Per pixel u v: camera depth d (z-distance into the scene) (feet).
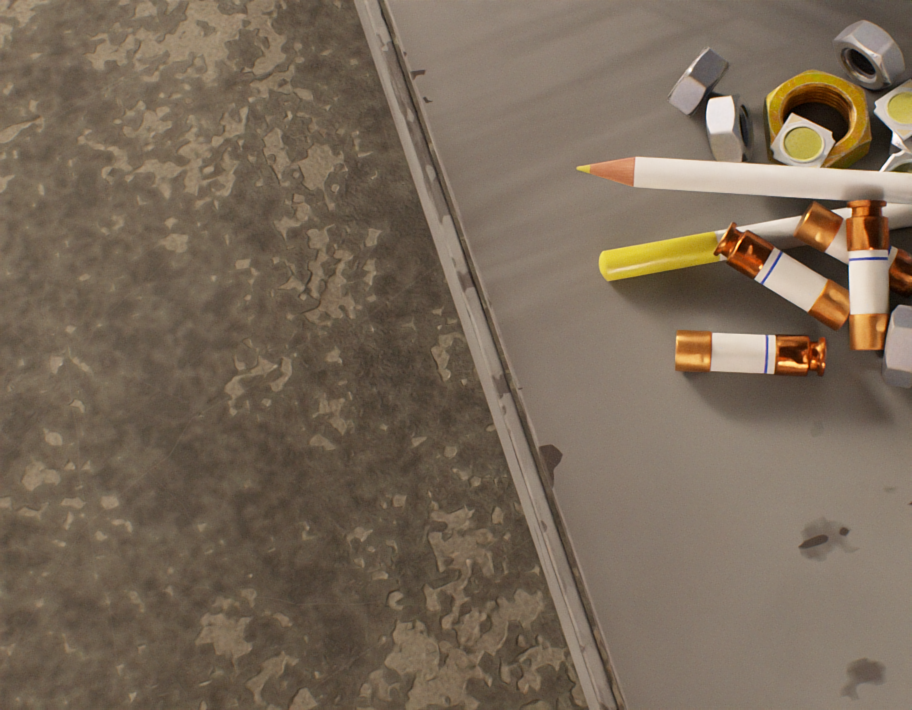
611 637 1.486
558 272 1.615
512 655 2.035
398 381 2.167
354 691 2.024
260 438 2.144
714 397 1.565
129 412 2.161
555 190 1.647
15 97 2.335
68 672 2.042
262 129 2.307
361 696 2.022
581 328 1.593
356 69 2.337
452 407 2.152
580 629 1.499
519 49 1.706
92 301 2.219
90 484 2.128
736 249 1.563
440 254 1.751
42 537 2.104
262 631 2.053
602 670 1.486
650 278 1.610
